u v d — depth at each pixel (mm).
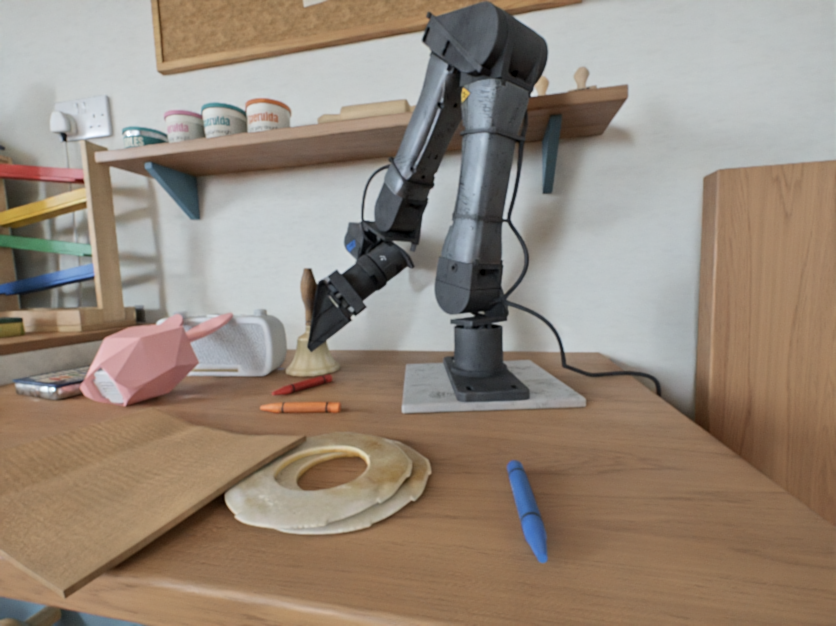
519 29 381
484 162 412
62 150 872
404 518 215
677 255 630
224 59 748
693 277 628
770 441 522
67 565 178
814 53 567
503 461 278
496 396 383
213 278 820
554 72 642
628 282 649
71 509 225
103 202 742
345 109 611
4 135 903
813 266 492
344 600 161
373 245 626
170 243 835
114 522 208
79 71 841
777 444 520
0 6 870
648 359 654
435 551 188
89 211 723
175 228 828
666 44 605
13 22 866
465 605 156
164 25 774
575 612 151
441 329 726
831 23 559
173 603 173
